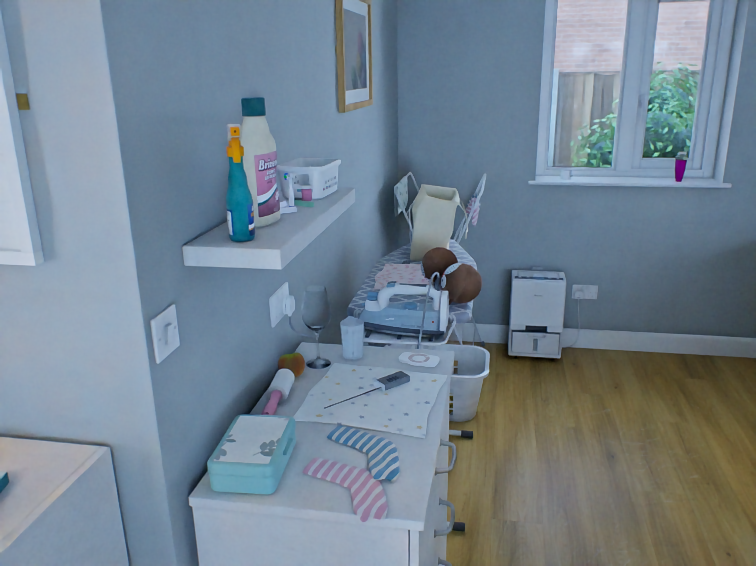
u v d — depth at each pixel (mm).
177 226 1260
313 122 2136
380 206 3405
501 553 2362
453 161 3858
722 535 2433
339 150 2495
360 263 2966
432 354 1930
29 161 1097
